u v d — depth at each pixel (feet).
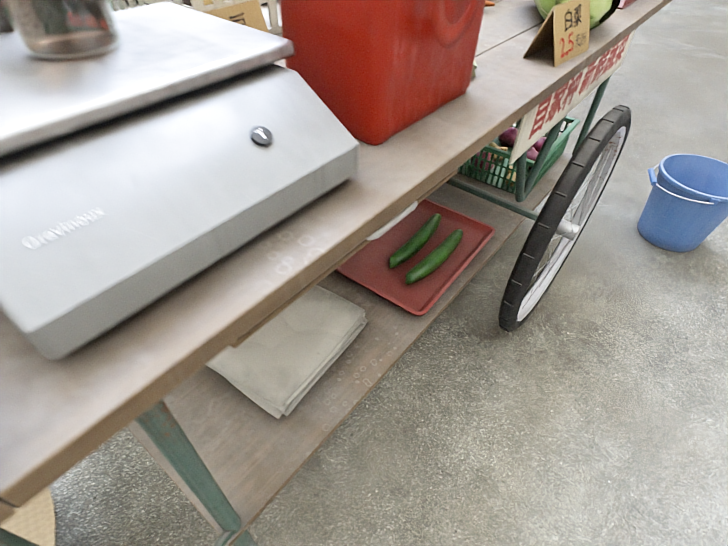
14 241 0.779
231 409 2.490
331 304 2.875
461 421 3.334
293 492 2.939
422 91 1.566
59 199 0.838
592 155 2.647
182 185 0.959
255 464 2.271
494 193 4.147
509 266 4.603
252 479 2.216
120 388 0.808
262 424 2.429
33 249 0.787
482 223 3.687
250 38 1.234
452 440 3.224
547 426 3.320
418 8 1.321
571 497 2.956
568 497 2.955
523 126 2.523
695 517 2.883
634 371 3.694
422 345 3.840
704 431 3.319
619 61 3.851
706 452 3.202
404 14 1.275
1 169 0.831
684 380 3.641
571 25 2.112
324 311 2.828
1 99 0.905
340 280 3.258
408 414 3.366
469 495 2.950
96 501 2.872
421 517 2.846
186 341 0.888
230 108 1.094
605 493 2.979
